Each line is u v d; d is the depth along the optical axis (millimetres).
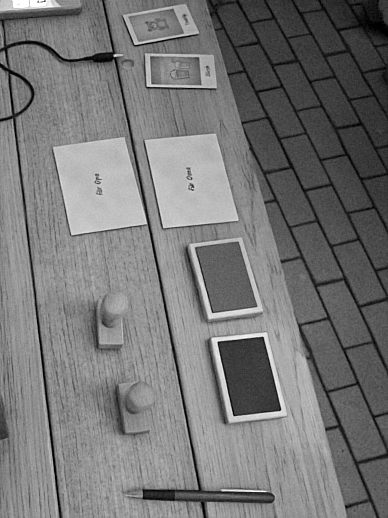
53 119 567
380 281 1334
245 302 490
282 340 490
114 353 490
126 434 459
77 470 461
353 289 1328
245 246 518
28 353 492
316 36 1568
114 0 615
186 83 575
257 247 518
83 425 472
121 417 462
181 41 595
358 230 1376
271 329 493
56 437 470
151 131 560
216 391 478
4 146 559
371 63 1534
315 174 1427
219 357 477
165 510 450
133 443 466
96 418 473
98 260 518
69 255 520
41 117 568
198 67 581
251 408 462
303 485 452
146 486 456
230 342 479
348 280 1335
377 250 1358
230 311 490
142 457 463
